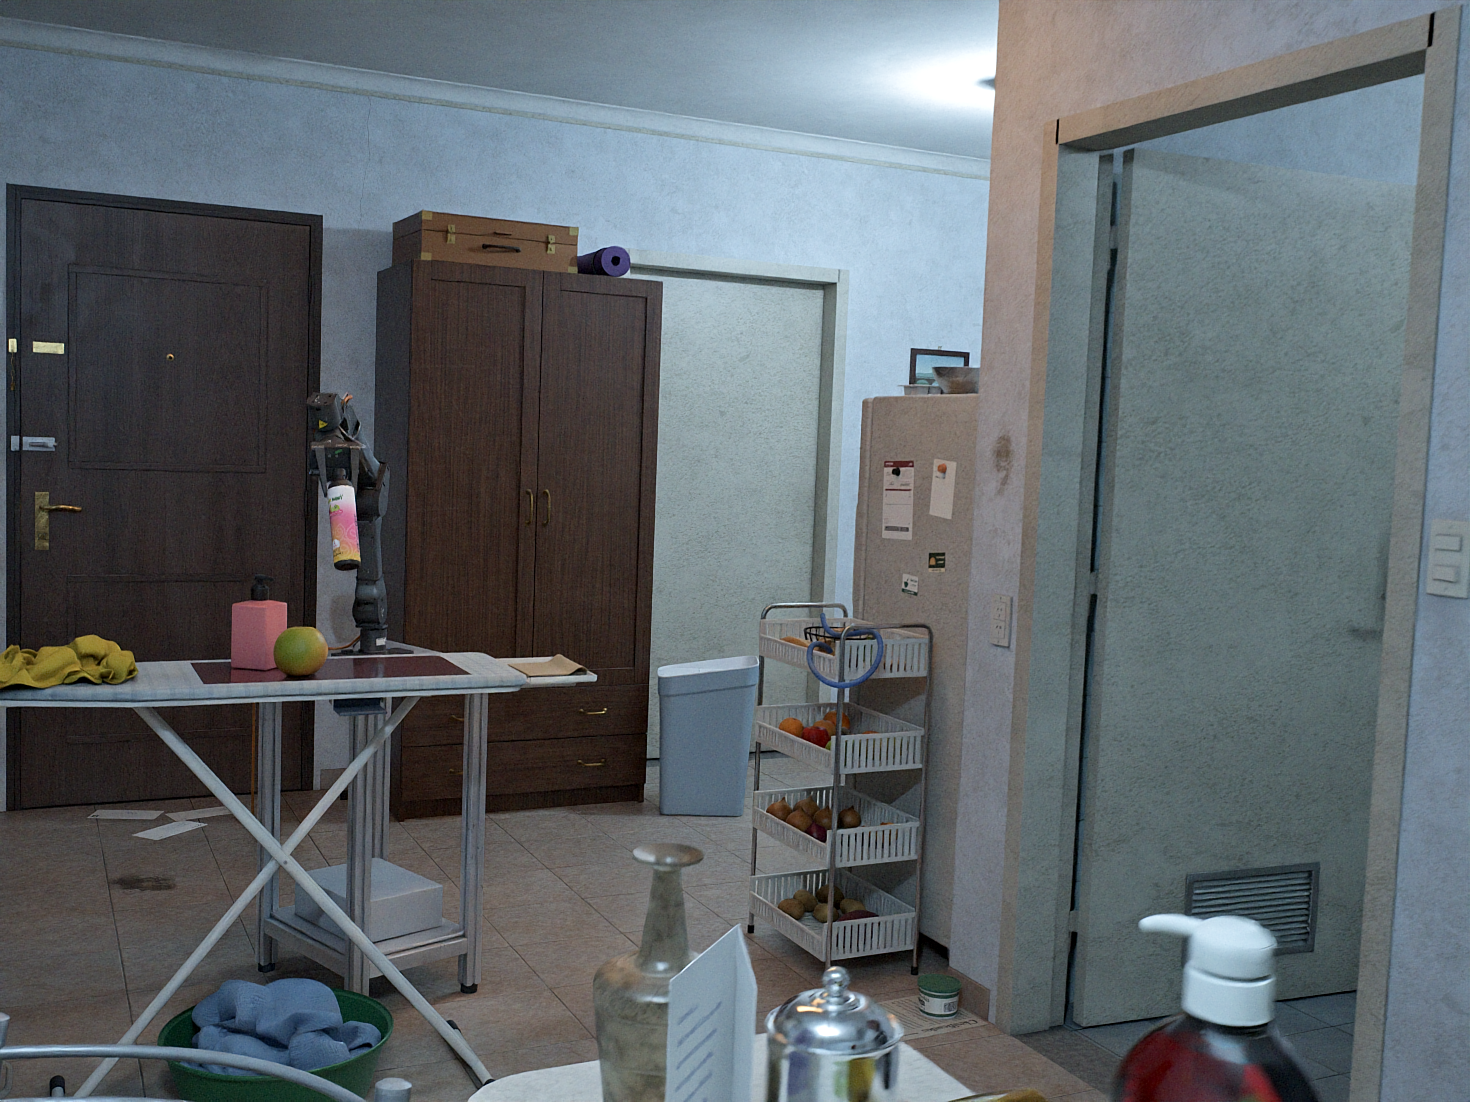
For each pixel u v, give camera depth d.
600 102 5.529
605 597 5.209
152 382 4.994
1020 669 3.316
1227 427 3.407
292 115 5.118
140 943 3.728
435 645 4.954
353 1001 3.092
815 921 3.873
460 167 5.391
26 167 4.772
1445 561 2.324
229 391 5.106
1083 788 3.526
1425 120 2.359
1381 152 3.778
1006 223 3.379
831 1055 0.914
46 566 4.900
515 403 5.003
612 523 5.196
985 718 3.450
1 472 4.817
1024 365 3.317
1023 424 3.320
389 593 5.102
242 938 3.791
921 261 6.293
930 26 4.361
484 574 5.007
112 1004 3.335
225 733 5.193
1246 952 0.660
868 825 3.831
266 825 3.525
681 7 4.267
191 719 5.145
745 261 5.920
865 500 4.066
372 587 3.405
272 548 5.215
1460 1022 2.308
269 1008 2.852
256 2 4.386
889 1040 0.938
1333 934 3.666
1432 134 2.347
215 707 5.177
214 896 4.117
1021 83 3.329
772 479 6.191
